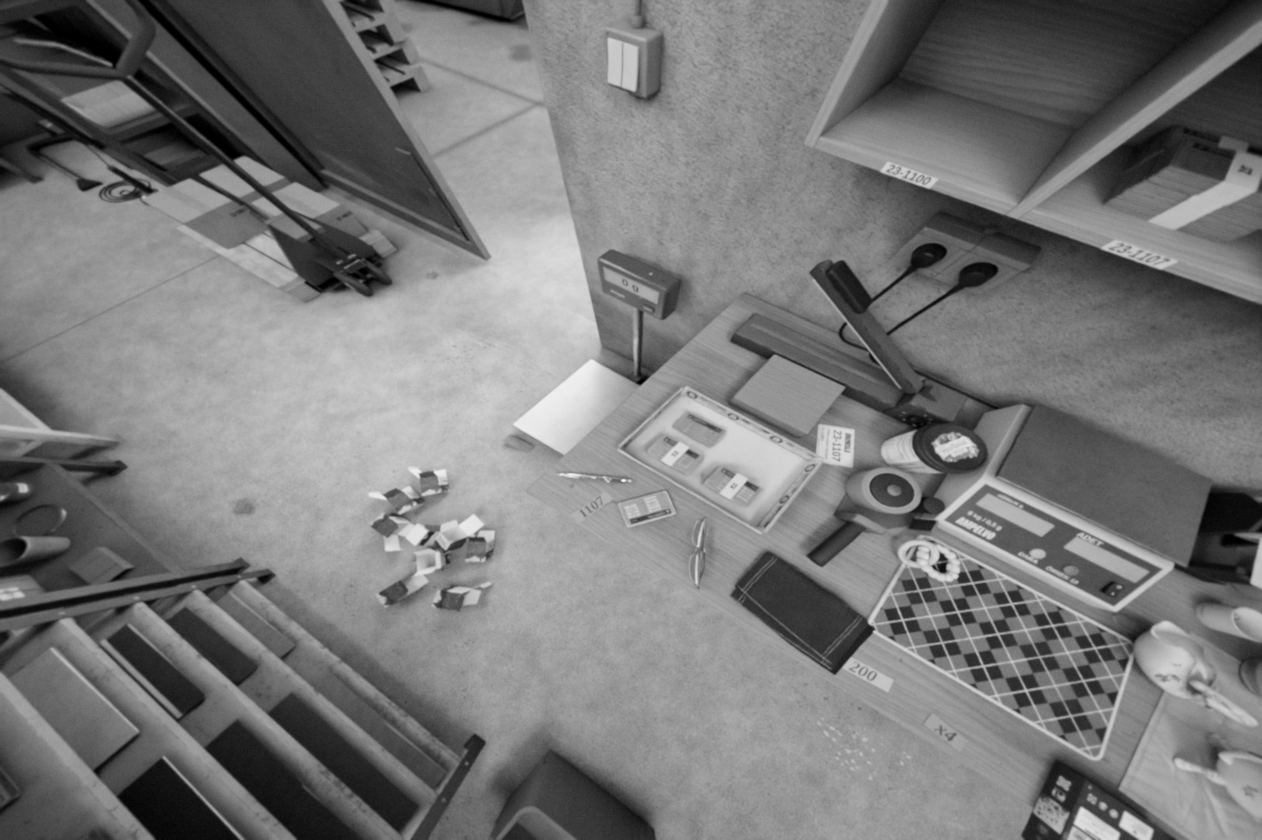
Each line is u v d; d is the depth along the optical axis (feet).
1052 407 2.217
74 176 6.761
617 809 3.419
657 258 2.946
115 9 4.266
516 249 6.477
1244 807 1.512
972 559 1.989
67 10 4.808
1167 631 1.726
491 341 5.658
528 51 9.265
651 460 2.178
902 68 1.250
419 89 8.345
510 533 4.516
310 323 5.704
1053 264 1.548
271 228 4.758
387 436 4.985
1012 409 2.149
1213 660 1.834
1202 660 1.763
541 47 1.873
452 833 3.417
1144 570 1.774
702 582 1.921
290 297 5.899
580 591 4.275
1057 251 1.500
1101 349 1.759
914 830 3.511
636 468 2.162
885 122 1.158
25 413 4.368
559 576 4.334
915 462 1.975
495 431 5.057
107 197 6.684
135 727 2.439
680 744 3.728
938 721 1.703
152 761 2.372
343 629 4.057
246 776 2.627
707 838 3.450
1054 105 1.150
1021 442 1.942
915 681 1.768
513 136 7.811
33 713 2.168
